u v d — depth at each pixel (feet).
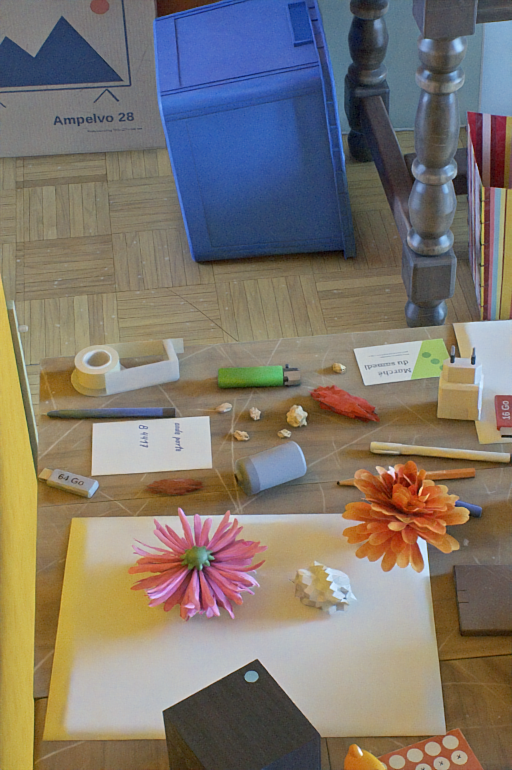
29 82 9.879
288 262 9.293
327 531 4.379
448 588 4.210
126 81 9.917
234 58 8.710
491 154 8.848
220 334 8.799
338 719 3.893
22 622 5.303
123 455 4.631
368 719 3.889
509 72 10.235
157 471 4.576
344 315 8.899
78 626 4.141
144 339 8.783
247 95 8.492
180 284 9.158
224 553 4.165
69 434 4.712
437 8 7.311
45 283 9.201
